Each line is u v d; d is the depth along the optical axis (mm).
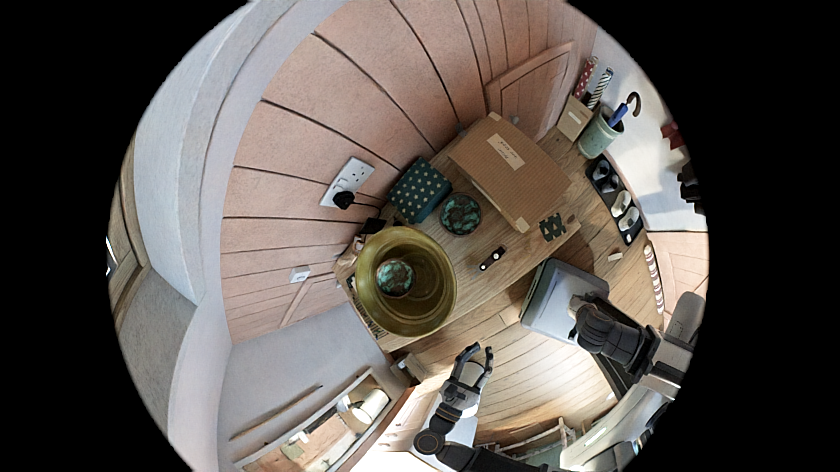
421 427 975
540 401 988
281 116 169
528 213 325
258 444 364
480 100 361
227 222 238
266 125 164
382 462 921
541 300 818
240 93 78
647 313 460
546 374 983
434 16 96
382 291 540
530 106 450
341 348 1337
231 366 587
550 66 224
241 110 104
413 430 991
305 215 410
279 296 672
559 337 757
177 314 136
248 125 140
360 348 1477
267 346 880
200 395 168
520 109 450
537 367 1026
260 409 556
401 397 1367
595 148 549
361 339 1554
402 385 1495
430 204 475
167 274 123
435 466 685
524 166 312
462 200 491
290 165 262
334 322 1458
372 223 560
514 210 339
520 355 1100
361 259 534
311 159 285
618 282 678
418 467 726
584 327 200
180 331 128
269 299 623
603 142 449
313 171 314
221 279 324
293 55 92
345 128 271
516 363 1113
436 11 85
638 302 543
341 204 423
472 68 240
